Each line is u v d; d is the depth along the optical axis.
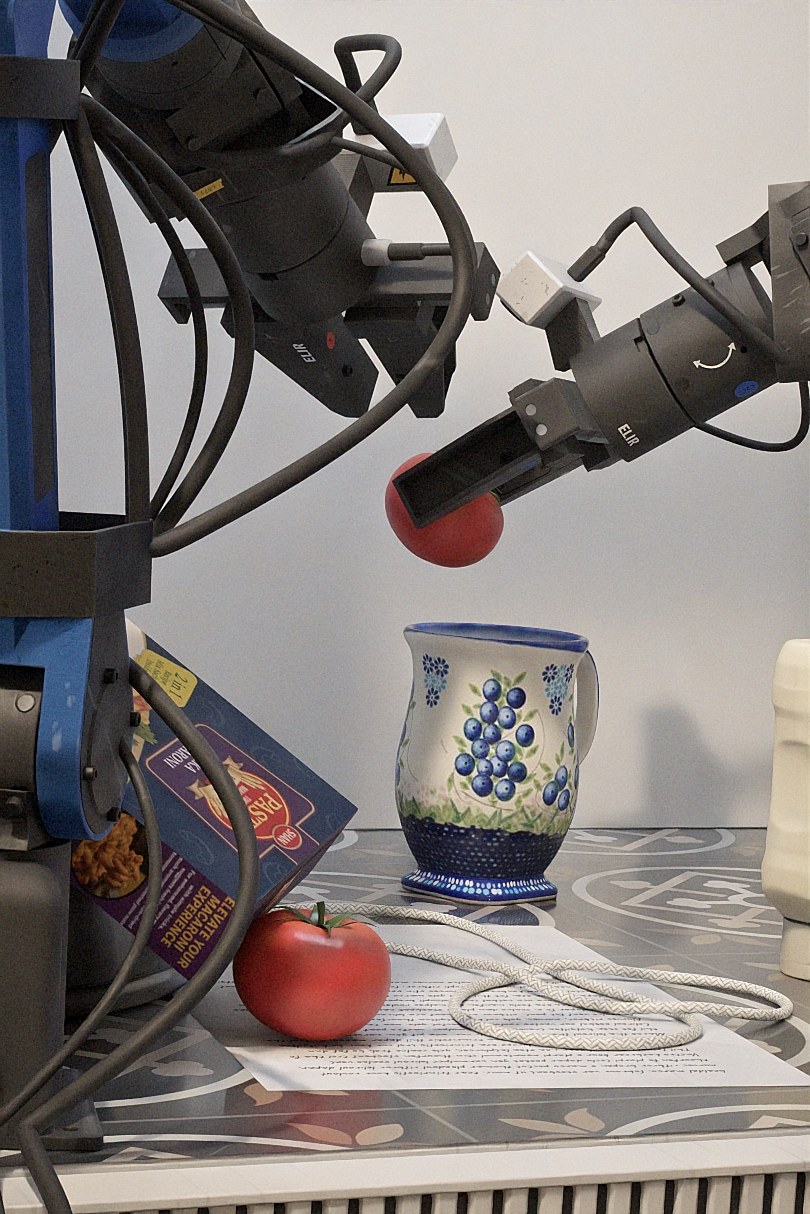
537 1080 1.069
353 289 1.249
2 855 0.945
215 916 1.066
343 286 1.245
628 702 1.684
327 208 1.217
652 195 1.659
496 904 1.418
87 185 0.925
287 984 1.084
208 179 1.171
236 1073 1.052
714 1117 1.033
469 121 1.610
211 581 1.575
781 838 1.277
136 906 1.074
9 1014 0.929
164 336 1.551
